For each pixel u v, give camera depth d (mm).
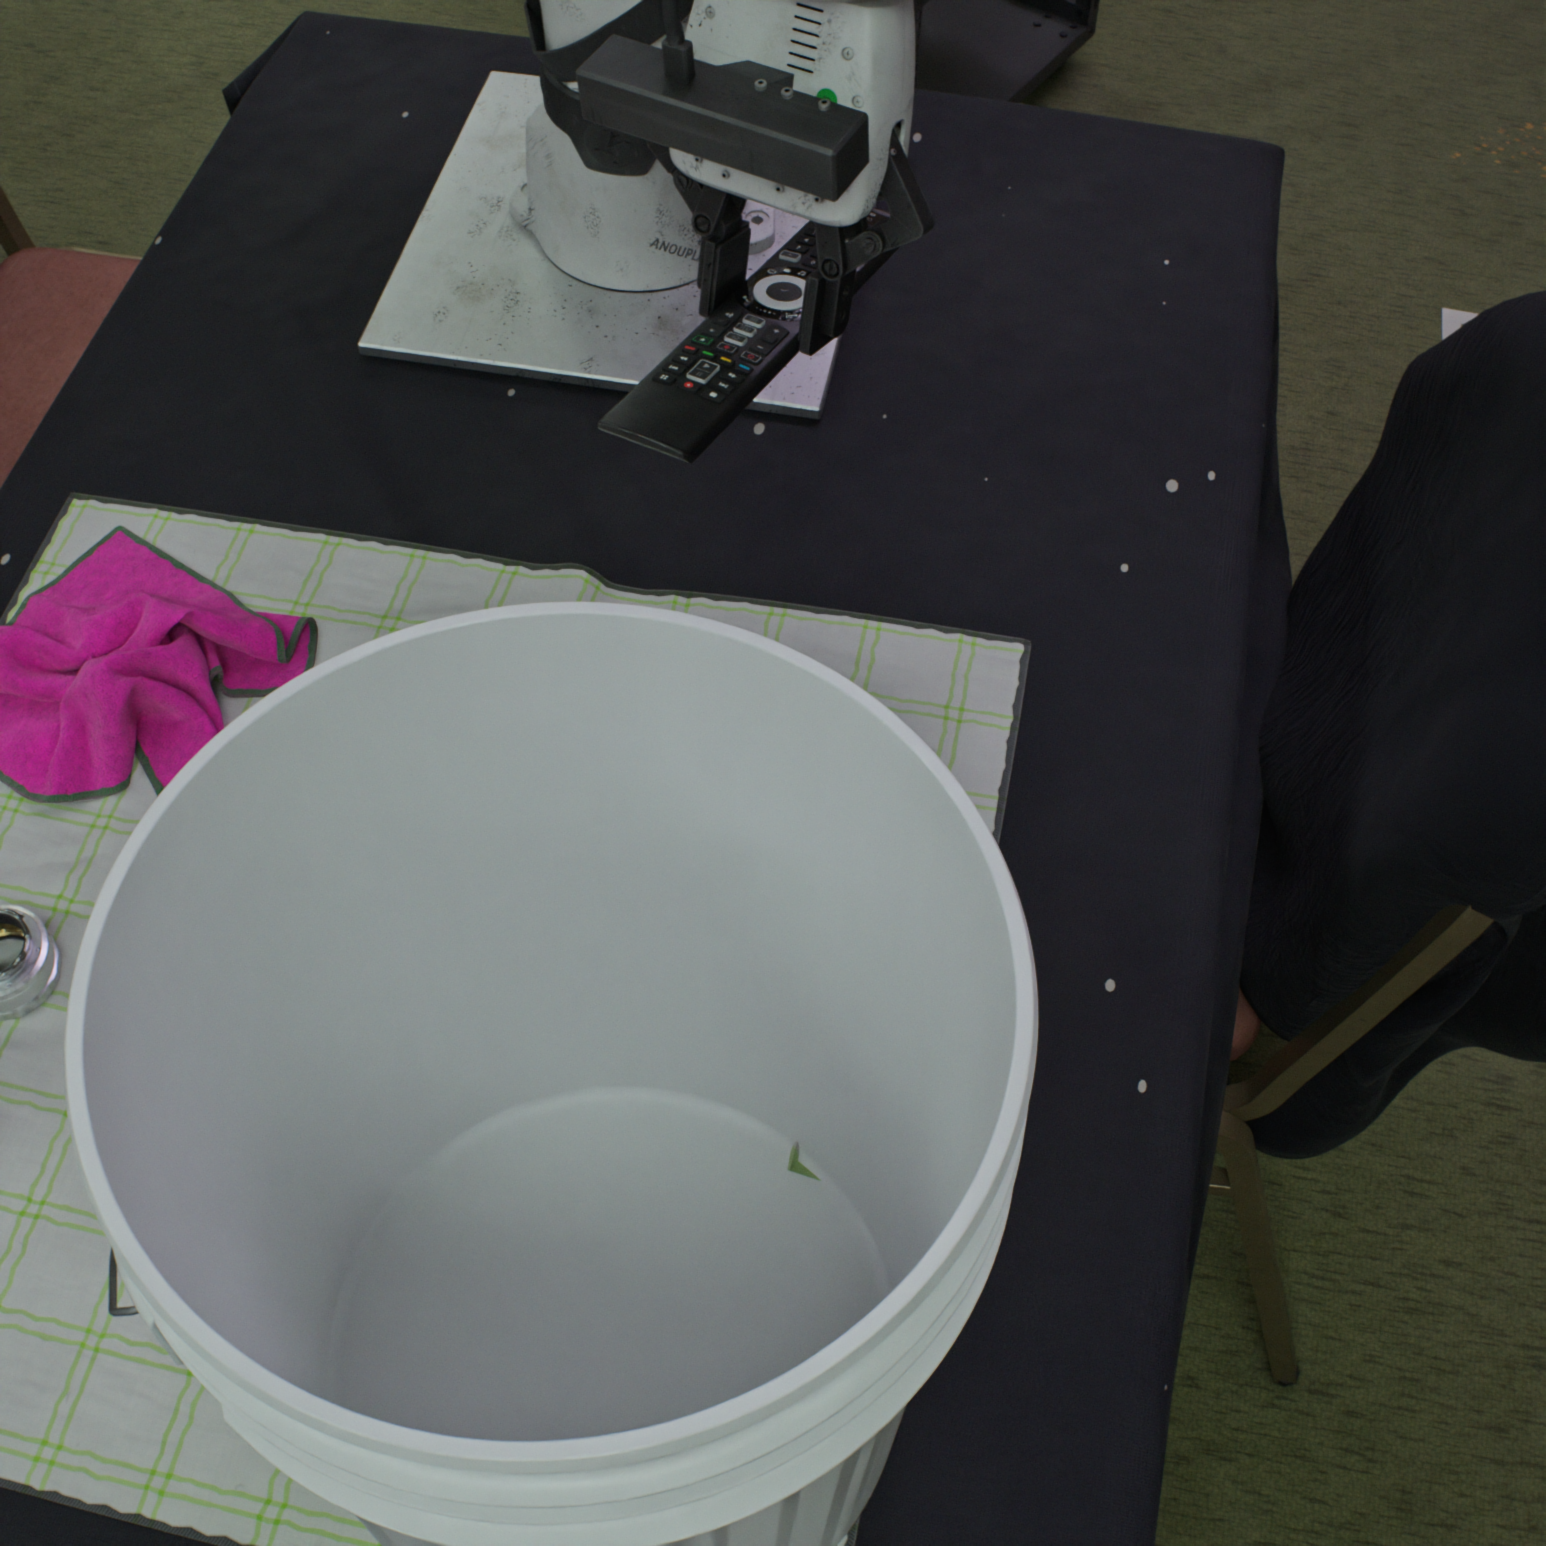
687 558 1182
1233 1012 1272
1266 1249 1437
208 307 1311
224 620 1104
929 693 1123
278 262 1338
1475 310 2430
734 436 1242
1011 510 1208
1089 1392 886
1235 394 1266
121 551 1177
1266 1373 1640
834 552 1186
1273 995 1265
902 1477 866
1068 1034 996
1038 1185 948
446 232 1337
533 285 1305
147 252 1340
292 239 1352
